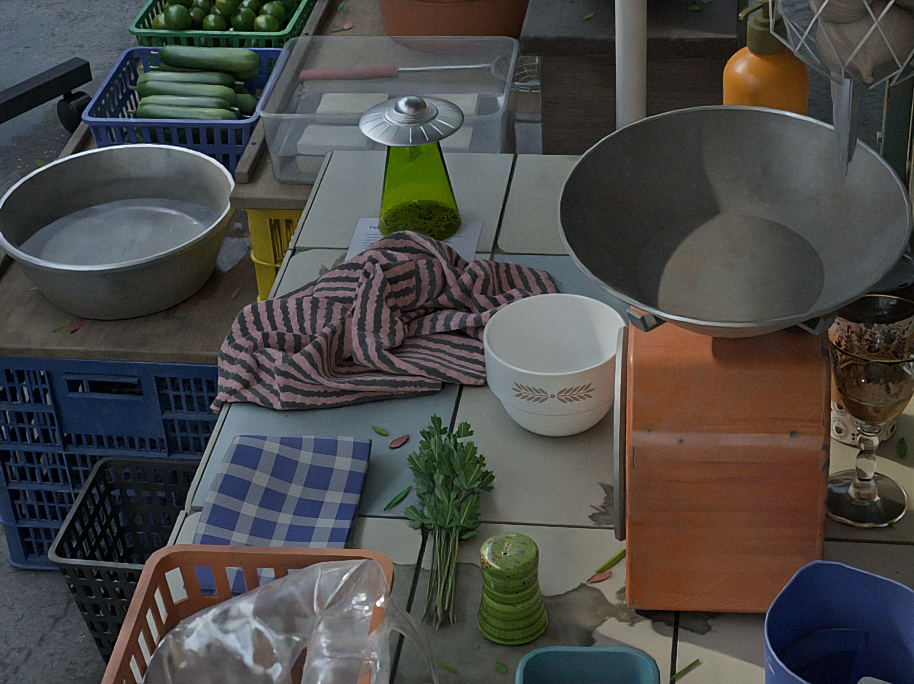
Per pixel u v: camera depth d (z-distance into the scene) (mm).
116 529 2482
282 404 1578
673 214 1328
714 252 1291
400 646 1347
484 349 1515
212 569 1247
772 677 1124
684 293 1250
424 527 1456
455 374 1590
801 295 1240
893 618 1171
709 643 1323
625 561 1400
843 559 1388
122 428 2467
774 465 1258
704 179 1341
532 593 1318
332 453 1480
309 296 1721
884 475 1461
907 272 1437
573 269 1745
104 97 2786
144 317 2435
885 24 875
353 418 1571
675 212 1329
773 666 1116
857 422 1483
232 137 2690
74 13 4262
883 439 1498
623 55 1872
